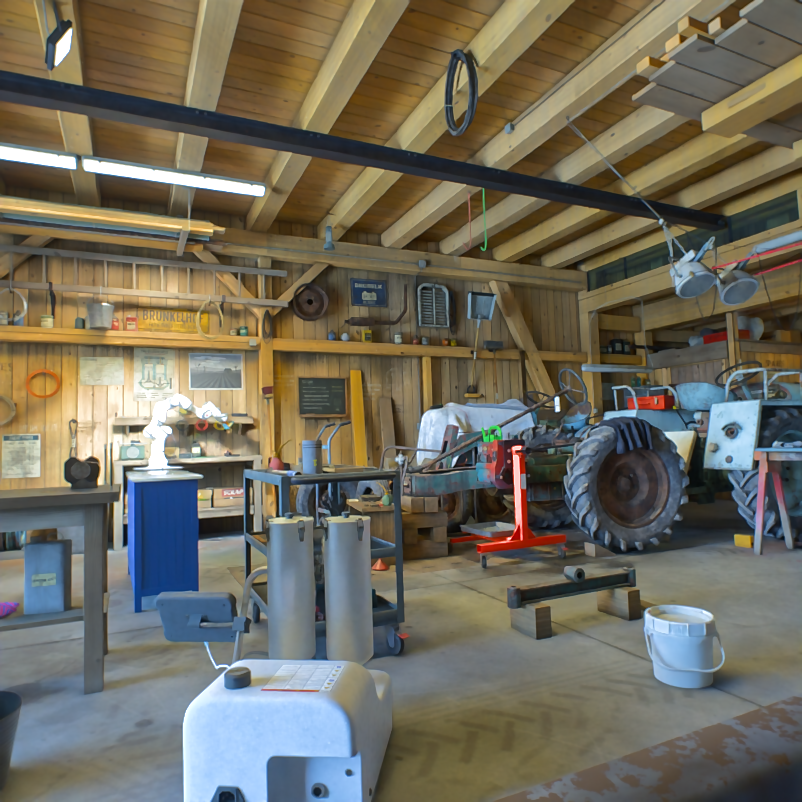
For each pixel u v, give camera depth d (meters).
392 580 4.073
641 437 4.720
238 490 6.136
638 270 9.743
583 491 4.579
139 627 3.165
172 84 4.413
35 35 3.838
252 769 1.394
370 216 7.138
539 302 8.815
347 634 1.817
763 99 2.602
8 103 4.577
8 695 1.802
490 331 8.391
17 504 2.234
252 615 3.193
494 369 8.372
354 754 1.373
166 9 3.651
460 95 4.269
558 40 4.057
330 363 7.334
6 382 5.863
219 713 1.413
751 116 2.741
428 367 7.794
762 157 5.736
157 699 2.246
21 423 5.892
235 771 1.399
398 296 7.809
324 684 1.466
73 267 6.194
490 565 4.456
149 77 4.320
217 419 6.108
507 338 8.509
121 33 3.849
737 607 3.187
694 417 5.824
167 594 2.040
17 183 5.950
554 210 7.125
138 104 4.213
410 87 4.550
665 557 4.537
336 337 7.393
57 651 2.818
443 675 2.398
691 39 2.347
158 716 2.103
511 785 1.619
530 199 6.261
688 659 2.197
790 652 2.515
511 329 8.478
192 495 3.636
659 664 2.214
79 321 6.080
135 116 4.157
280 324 7.099
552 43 4.086
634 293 8.101
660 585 3.706
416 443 7.760
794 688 2.163
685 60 2.462
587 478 4.610
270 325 6.872
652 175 5.874
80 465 2.461
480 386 8.251
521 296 8.672
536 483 5.216
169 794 1.624
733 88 2.673
